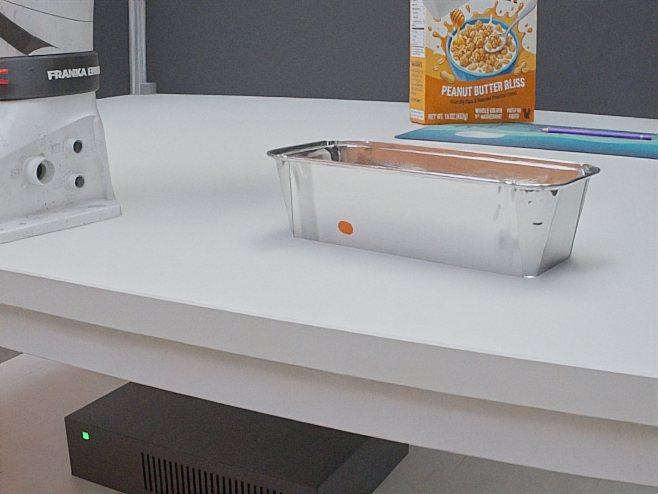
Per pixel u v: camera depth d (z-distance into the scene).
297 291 0.540
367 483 1.265
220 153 1.107
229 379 0.531
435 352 0.454
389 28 1.791
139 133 1.323
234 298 0.526
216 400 0.539
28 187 0.694
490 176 0.657
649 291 0.534
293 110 1.646
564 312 0.497
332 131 1.326
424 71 1.381
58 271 0.580
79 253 0.627
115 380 1.704
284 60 1.915
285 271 0.583
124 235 0.681
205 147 1.162
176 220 0.732
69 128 0.720
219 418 1.309
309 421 0.511
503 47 1.409
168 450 1.210
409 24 1.769
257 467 1.160
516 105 1.439
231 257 0.617
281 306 0.511
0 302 0.598
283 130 1.339
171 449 1.208
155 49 2.063
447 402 0.468
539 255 0.561
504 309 0.504
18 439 1.434
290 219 0.671
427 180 0.583
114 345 0.568
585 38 1.615
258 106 1.730
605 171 0.984
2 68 0.695
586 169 0.614
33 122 0.696
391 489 1.301
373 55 1.820
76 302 0.562
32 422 1.503
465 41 1.387
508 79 1.424
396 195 0.603
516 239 0.558
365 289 0.543
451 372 0.452
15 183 0.682
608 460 0.433
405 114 1.577
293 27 1.888
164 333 0.533
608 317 0.487
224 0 1.950
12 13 0.691
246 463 1.171
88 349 0.580
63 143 0.715
